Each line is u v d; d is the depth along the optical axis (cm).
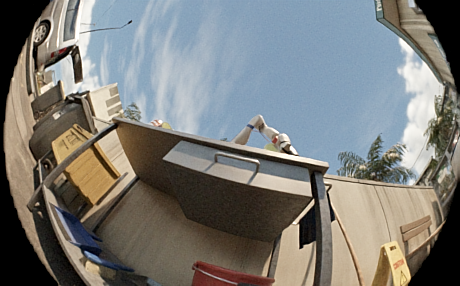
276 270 52.1
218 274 25.3
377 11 59.0
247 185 39.4
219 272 25.8
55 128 63.1
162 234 67.1
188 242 66.0
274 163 47.3
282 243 67.2
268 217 46.4
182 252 59.7
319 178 42.6
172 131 58.1
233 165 45.7
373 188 94.6
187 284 42.7
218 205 50.8
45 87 166.2
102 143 136.2
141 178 96.1
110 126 65.1
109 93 866.4
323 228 26.9
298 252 60.4
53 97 109.0
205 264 28.8
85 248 18.3
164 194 93.8
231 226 59.9
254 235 60.0
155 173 81.4
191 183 47.7
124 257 45.3
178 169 45.5
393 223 51.3
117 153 124.9
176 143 59.0
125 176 101.2
